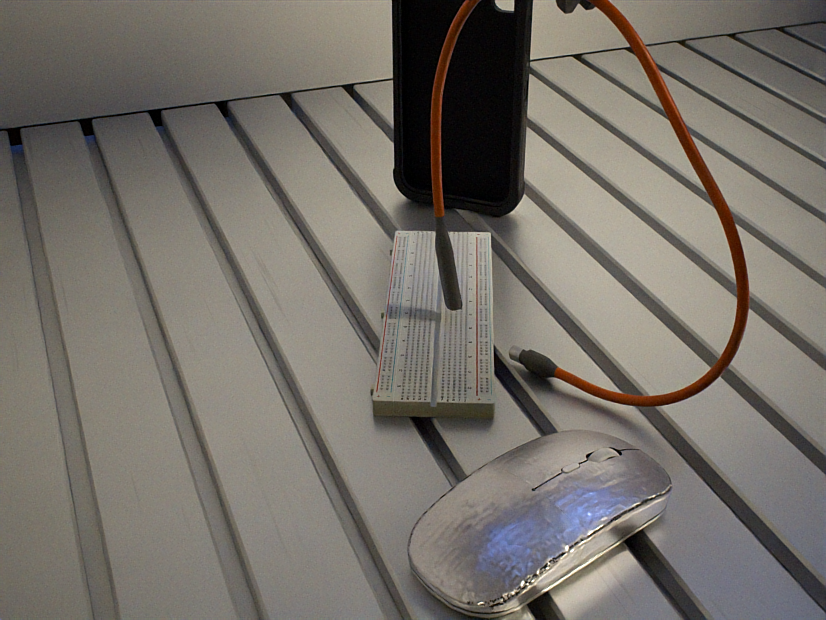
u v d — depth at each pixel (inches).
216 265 24.66
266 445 19.23
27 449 19.17
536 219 26.50
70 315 22.89
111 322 22.65
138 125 31.59
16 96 31.02
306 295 23.53
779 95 33.69
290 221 27.51
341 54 33.75
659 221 26.46
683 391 19.08
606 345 21.85
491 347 21.18
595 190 27.85
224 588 16.38
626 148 30.07
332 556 16.93
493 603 15.59
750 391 20.75
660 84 17.23
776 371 21.07
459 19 19.02
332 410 20.08
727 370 21.34
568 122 31.66
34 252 26.20
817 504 17.89
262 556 16.94
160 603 16.13
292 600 16.17
